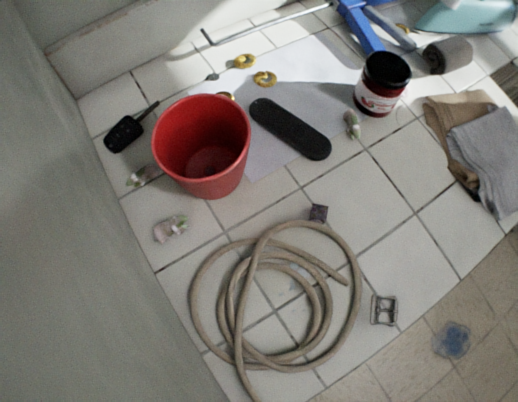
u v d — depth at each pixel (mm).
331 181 426
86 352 130
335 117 458
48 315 118
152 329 248
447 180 428
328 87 477
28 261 125
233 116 366
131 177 404
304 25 528
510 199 396
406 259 390
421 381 1114
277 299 375
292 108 463
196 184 327
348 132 447
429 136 452
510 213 395
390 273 385
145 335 223
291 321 367
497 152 417
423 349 1159
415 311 368
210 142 429
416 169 433
